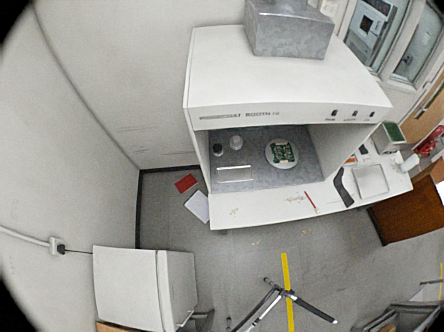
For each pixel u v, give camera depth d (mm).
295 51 548
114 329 641
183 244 1652
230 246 1651
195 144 608
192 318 1311
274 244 1653
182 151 1674
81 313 573
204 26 721
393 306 1153
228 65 539
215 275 1522
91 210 1001
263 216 1000
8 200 351
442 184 830
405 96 1132
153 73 918
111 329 637
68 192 800
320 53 550
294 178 1088
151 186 1917
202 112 479
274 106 482
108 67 807
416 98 1133
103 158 1224
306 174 1099
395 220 1353
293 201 1036
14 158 412
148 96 1061
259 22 453
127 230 1452
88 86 875
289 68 539
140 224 1725
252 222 985
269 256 1602
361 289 1355
